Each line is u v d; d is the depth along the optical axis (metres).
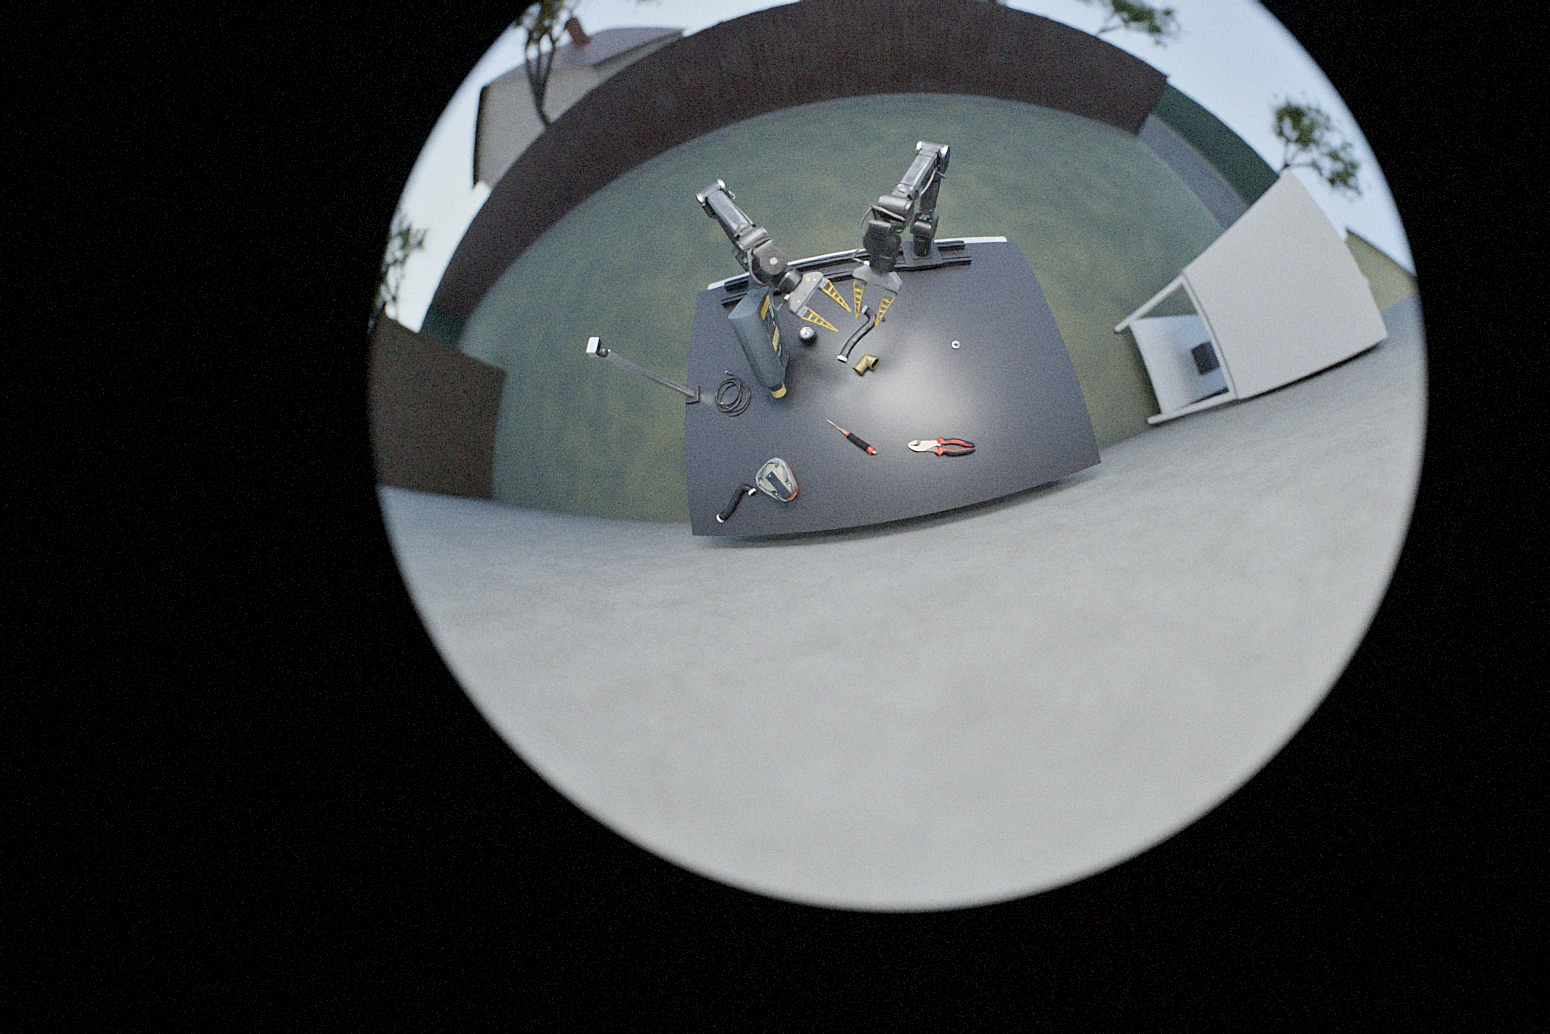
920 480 0.780
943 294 0.970
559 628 0.120
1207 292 0.980
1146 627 0.133
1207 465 0.430
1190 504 0.312
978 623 0.249
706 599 0.353
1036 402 0.851
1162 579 0.185
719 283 1.001
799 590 0.422
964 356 0.897
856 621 0.299
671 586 0.388
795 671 0.187
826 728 0.111
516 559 0.233
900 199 0.518
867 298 0.962
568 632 0.124
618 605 0.250
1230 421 0.689
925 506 0.757
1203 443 0.623
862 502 0.760
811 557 0.647
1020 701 0.115
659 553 0.636
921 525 0.871
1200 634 0.087
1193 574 0.159
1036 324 0.939
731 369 0.880
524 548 0.323
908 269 0.994
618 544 0.674
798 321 0.934
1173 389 1.506
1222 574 0.128
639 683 0.107
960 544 0.581
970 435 0.820
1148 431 1.603
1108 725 0.062
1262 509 0.160
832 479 0.779
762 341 0.653
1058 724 0.081
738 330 0.614
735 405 0.832
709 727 0.087
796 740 0.095
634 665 0.130
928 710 0.128
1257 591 0.076
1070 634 0.176
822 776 0.063
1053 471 0.783
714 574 0.496
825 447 0.807
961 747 0.085
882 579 0.449
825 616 0.318
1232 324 0.856
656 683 0.117
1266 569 0.085
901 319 0.936
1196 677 0.055
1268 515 0.142
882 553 0.621
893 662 0.201
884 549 0.655
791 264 0.979
